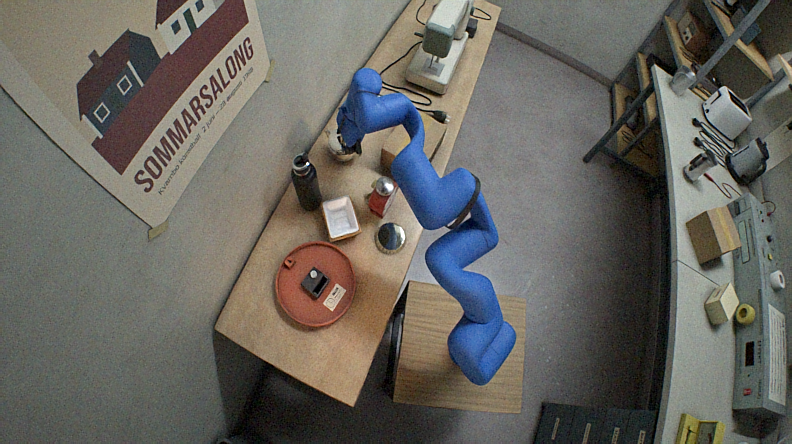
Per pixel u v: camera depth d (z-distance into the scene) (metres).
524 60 2.617
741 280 0.914
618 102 2.411
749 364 0.742
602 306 1.806
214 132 0.589
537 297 1.795
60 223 0.311
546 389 1.590
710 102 1.303
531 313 1.755
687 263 0.958
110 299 0.440
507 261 1.866
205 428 0.979
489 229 0.674
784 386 0.643
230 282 0.881
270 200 0.962
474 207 0.656
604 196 2.136
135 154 0.414
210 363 0.897
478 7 1.546
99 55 0.291
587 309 1.791
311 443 1.394
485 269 1.834
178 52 0.419
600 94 2.591
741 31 1.015
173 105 0.456
